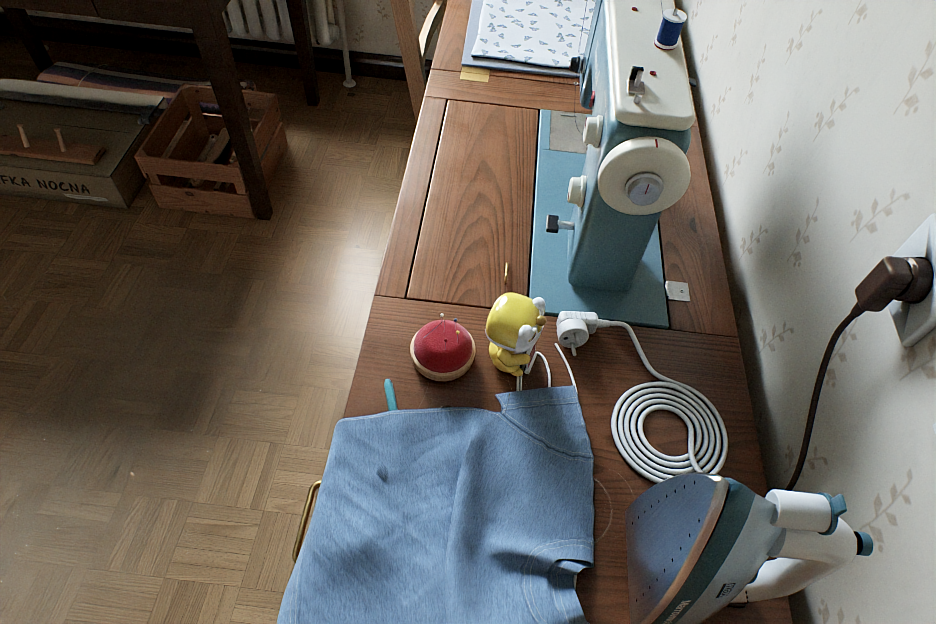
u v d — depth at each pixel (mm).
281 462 1427
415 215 871
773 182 797
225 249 1800
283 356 1597
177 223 1849
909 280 482
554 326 770
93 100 1962
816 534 435
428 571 579
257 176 1734
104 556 1285
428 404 695
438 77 1074
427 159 943
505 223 872
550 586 580
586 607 579
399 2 1118
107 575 1263
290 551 1312
